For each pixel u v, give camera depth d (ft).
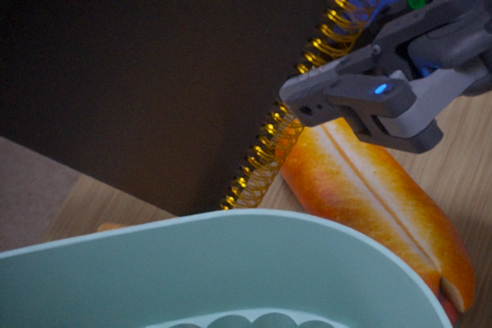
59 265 0.881
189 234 0.884
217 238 0.893
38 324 0.927
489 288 2.024
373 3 2.314
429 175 2.200
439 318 0.805
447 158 2.226
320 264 0.903
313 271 0.913
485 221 2.121
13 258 0.864
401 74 1.320
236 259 0.915
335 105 1.434
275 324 0.975
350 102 1.369
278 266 0.920
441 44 1.317
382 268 0.857
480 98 2.325
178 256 0.901
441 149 2.241
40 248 0.863
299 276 0.924
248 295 0.951
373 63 1.441
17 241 5.534
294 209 2.164
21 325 0.923
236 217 0.877
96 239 0.868
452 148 2.242
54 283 0.895
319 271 0.910
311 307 0.951
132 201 2.198
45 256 0.870
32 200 5.697
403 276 0.838
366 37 1.568
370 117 1.350
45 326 0.931
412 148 1.310
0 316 0.911
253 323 0.960
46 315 0.921
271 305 0.961
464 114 2.299
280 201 2.178
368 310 0.912
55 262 0.877
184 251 0.898
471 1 1.341
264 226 0.884
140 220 2.166
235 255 0.911
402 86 1.275
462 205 2.148
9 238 5.549
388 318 0.896
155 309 0.945
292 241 0.892
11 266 0.870
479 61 1.300
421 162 2.222
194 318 0.963
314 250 0.892
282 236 0.890
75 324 0.938
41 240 2.149
